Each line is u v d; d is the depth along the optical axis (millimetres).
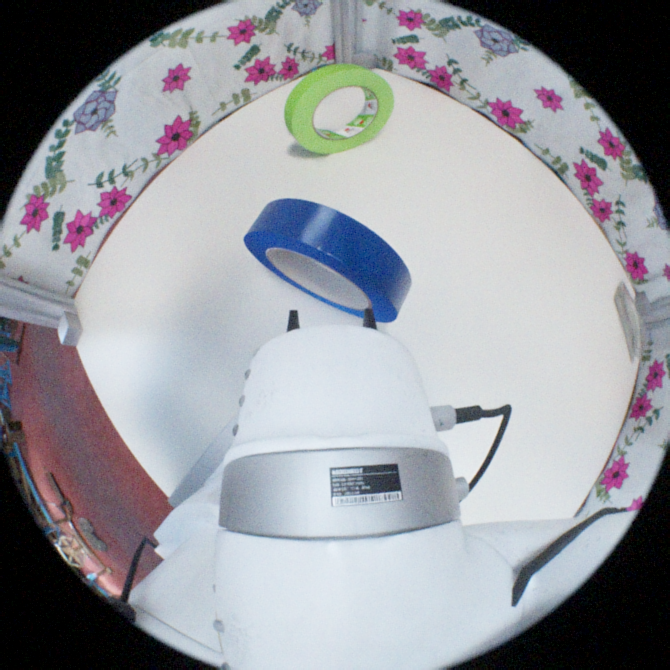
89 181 166
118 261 252
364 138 242
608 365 208
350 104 269
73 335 226
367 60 256
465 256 233
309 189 248
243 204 250
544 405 210
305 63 269
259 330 232
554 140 194
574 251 230
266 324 232
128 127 158
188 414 225
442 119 262
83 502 1049
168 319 237
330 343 89
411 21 128
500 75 158
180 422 224
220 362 230
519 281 228
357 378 79
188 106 210
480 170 247
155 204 260
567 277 226
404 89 275
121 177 216
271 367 87
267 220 126
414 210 241
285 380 81
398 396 78
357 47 239
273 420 71
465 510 201
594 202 208
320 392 75
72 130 75
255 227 132
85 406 1158
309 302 233
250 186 253
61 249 182
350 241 118
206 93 212
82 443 1124
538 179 246
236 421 206
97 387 233
